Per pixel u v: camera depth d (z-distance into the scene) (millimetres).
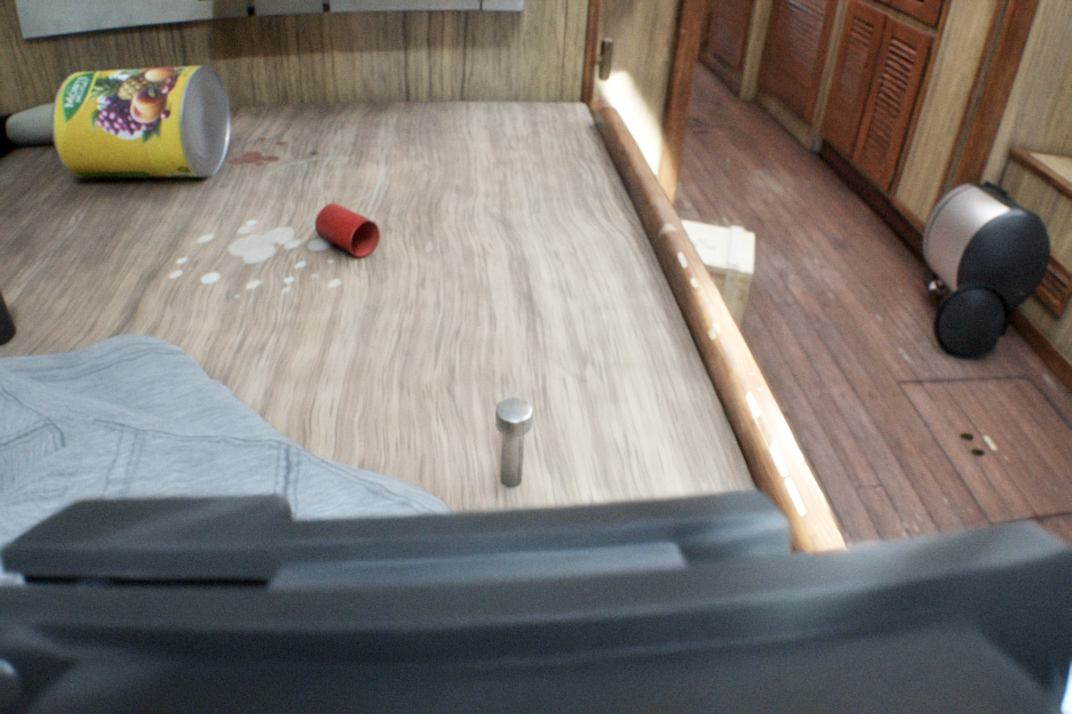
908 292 2123
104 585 72
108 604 57
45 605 56
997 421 1656
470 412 300
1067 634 56
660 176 1916
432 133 549
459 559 71
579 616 54
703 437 295
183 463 231
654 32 1707
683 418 303
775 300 2038
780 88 3217
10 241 402
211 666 54
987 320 1797
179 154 436
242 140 531
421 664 55
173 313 346
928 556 58
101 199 448
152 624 54
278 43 567
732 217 2447
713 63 3890
